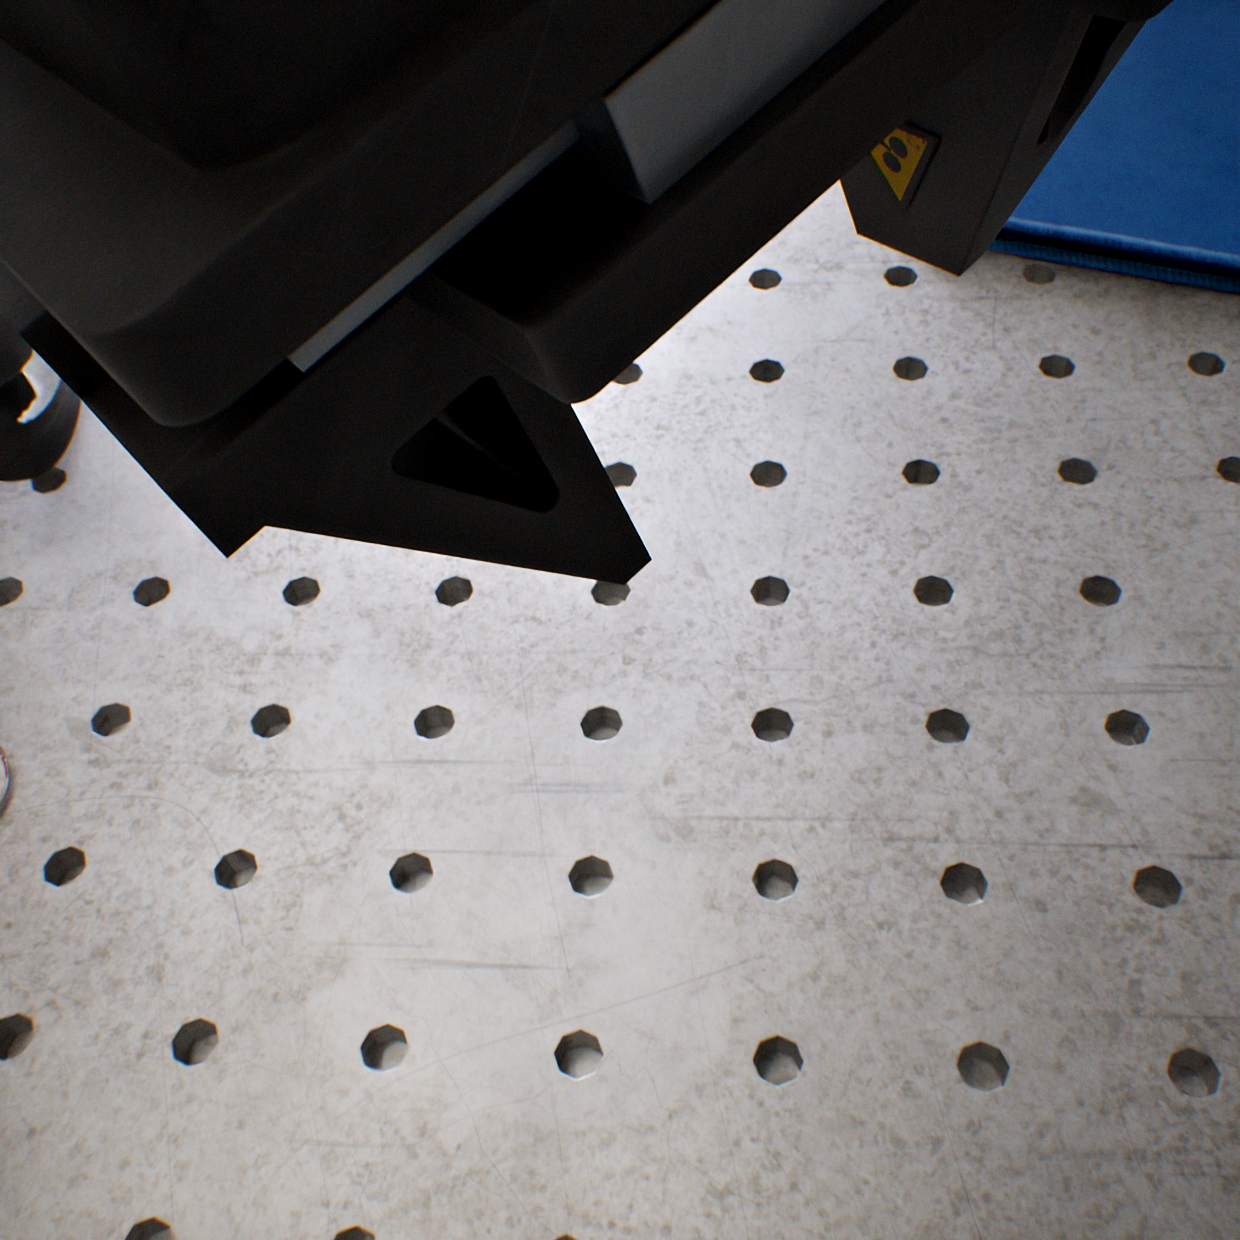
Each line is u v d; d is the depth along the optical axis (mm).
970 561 434
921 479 468
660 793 393
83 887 389
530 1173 334
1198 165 523
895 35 90
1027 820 379
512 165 77
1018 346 489
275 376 107
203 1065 356
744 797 390
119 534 468
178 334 71
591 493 132
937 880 371
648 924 370
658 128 85
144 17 67
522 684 419
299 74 71
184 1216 334
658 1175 331
